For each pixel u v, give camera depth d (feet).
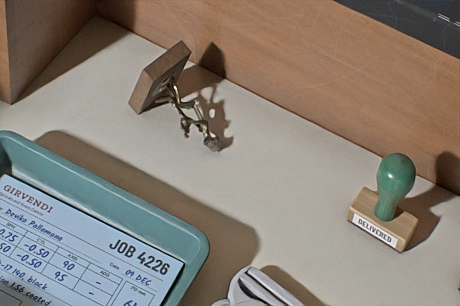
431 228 2.538
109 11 2.862
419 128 2.553
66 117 2.637
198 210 2.495
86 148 2.580
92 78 2.733
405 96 2.516
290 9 2.536
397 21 1.844
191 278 2.249
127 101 2.695
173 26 2.772
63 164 2.410
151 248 2.375
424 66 2.434
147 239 2.393
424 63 2.429
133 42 2.836
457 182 2.595
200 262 2.278
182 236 2.342
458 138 2.511
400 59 2.458
